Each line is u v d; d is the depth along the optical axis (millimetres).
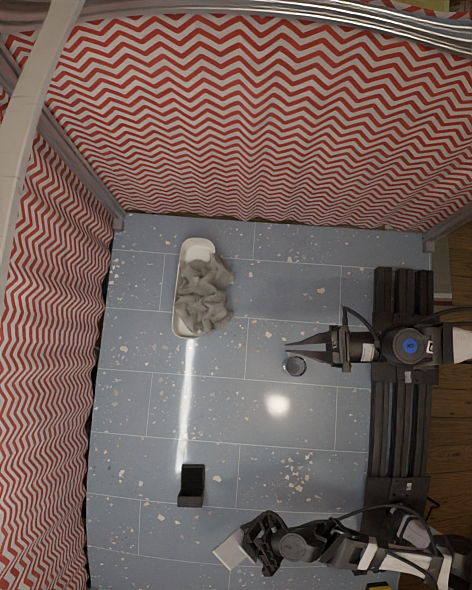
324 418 1138
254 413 1141
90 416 1449
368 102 630
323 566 1072
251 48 527
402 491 1052
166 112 709
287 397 1147
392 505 708
